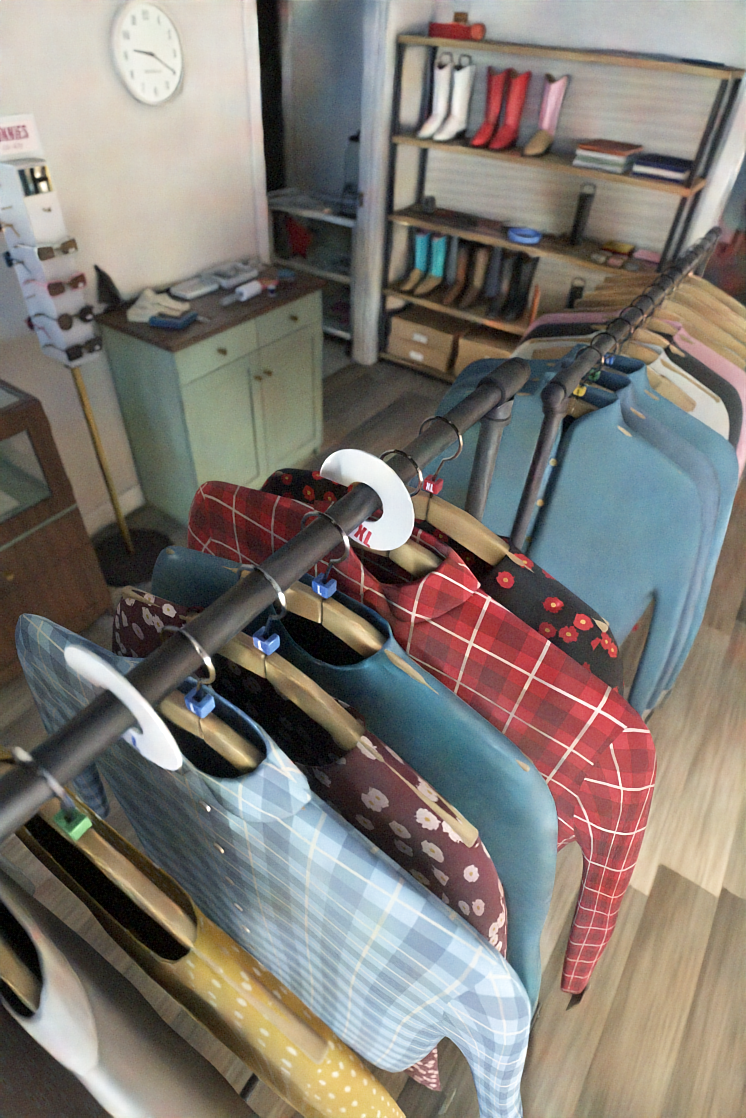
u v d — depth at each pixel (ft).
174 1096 0.966
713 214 9.373
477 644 1.789
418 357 12.843
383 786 1.394
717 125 8.714
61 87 5.936
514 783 1.504
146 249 7.577
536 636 1.684
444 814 1.342
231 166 8.077
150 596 1.732
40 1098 1.334
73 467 8.100
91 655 0.994
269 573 1.282
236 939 2.750
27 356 6.905
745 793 6.384
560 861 5.799
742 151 8.856
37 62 5.660
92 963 1.706
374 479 1.497
